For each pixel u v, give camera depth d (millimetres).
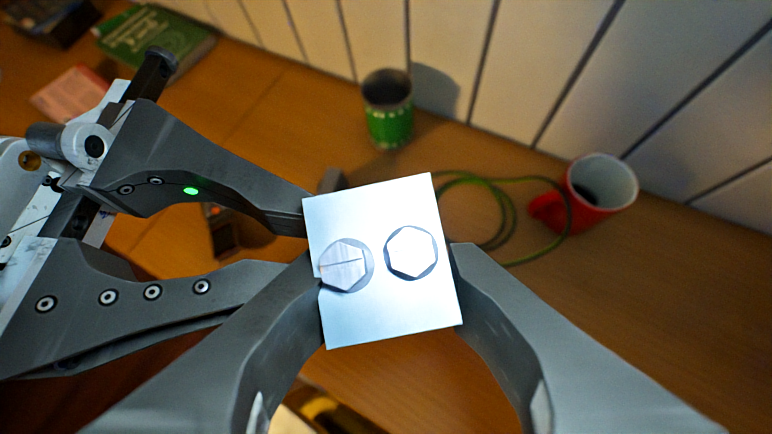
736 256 399
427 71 464
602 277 402
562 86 379
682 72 305
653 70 315
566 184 354
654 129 373
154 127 115
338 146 513
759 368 351
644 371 359
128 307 90
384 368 381
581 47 331
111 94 127
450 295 93
